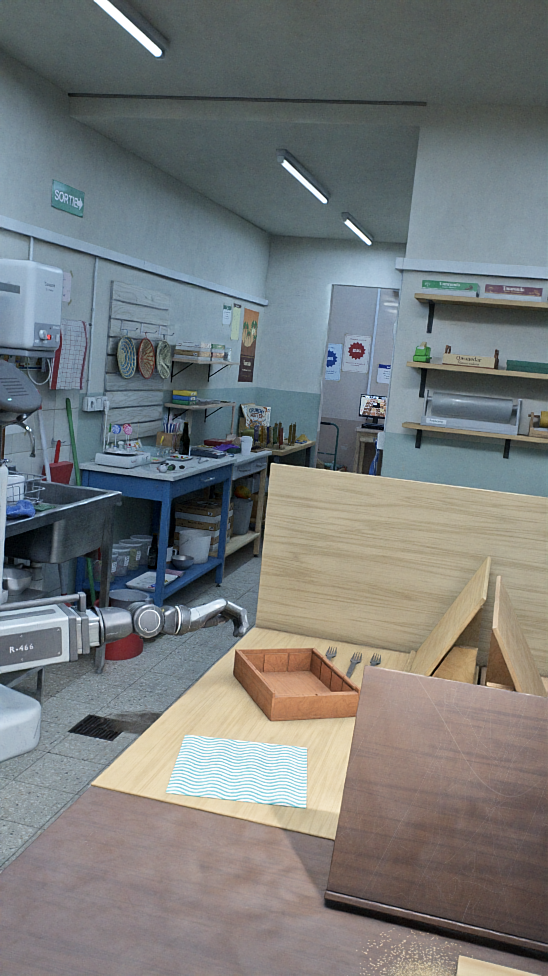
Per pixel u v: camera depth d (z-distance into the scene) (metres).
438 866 1.250
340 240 8.139
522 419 4.137
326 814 1.508
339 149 4.704
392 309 10.276
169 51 3.712
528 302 3.844
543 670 2.318
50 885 1.243
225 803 1.513
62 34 3.630
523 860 1.234
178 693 4.235
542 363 3.891
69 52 3.852
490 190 4.060
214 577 6.456
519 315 4.088
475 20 3.084
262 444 7.355
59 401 4.799
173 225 6.026
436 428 4.087
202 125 4.475
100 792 1.510
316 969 1.124
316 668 2.136
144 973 1.088
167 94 4.349
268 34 3.405
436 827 1.268
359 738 1.331
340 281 8.180
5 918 1.165
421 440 4.265
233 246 7.297
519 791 1.266
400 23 3.174
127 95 4.418
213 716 1.866
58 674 4.332
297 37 3.408
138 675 4.416
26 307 3.949
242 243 7.515
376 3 3.018
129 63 3.925
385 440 4.309
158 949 1.133
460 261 4.128
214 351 6.535
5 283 3.721
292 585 2.465
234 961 1.124
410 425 4.115
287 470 2.432
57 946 1.121
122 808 1.465
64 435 4.902
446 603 2.363
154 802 1.494
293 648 2.153
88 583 5.238
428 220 4.144
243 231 7.500
